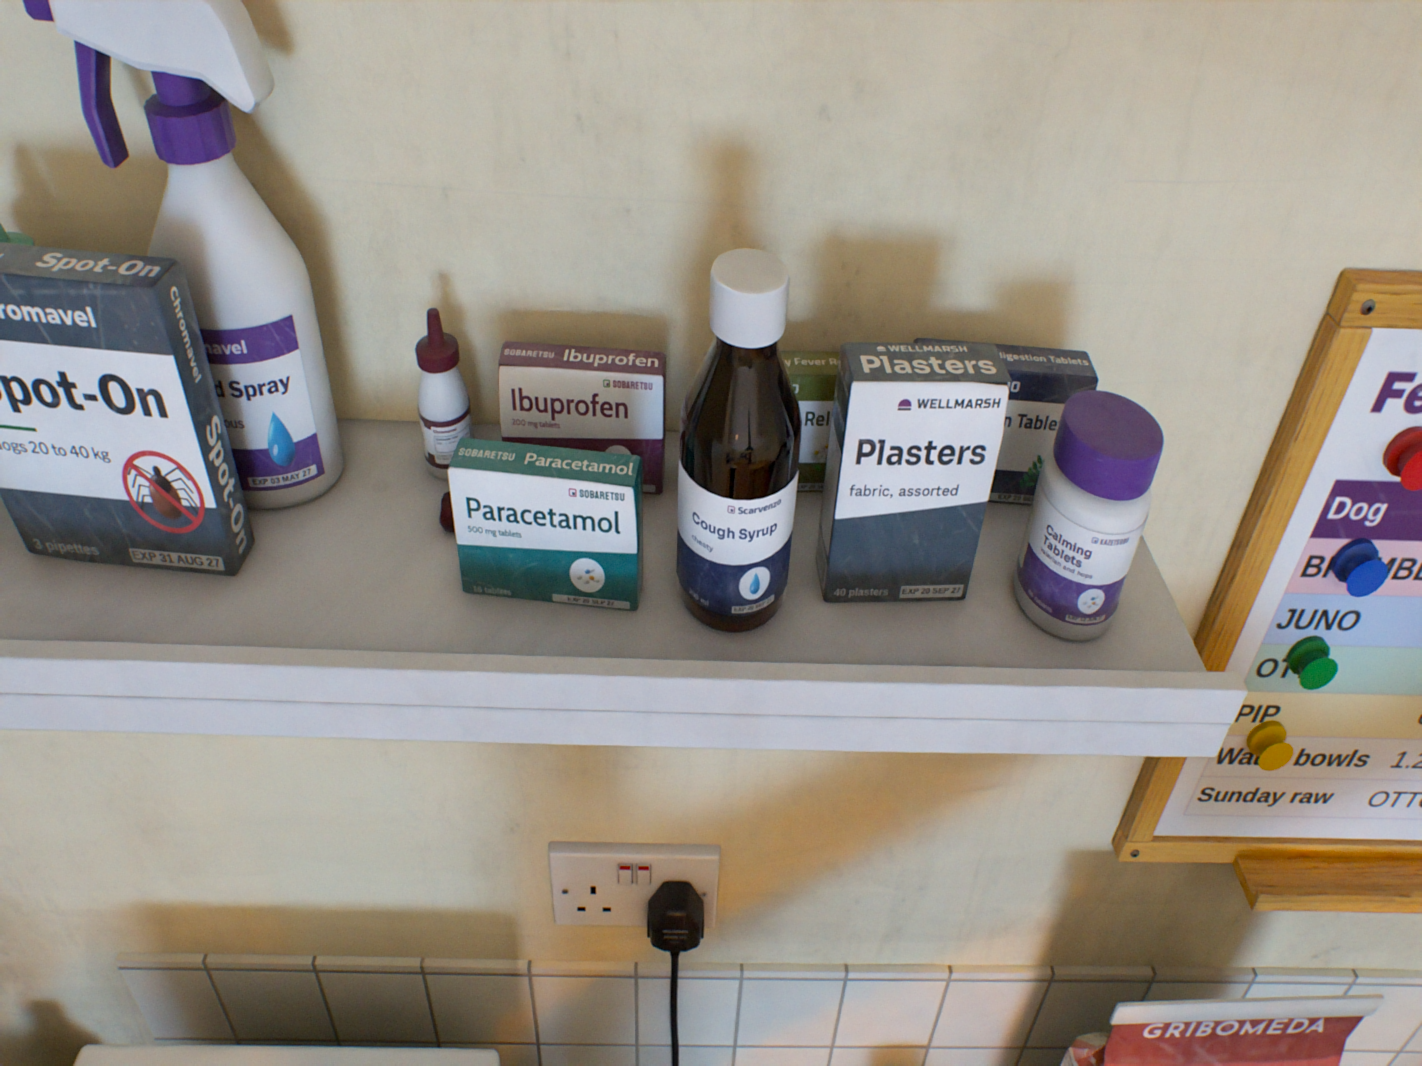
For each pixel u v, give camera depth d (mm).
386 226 498
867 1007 885
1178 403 562
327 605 455
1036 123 476
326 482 505
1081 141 482
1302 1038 725
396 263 508
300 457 487
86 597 450
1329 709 685
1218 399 561
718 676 414
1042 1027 910
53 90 460
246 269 436
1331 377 537
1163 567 627
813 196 494
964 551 462
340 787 724
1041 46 458
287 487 492
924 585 471
